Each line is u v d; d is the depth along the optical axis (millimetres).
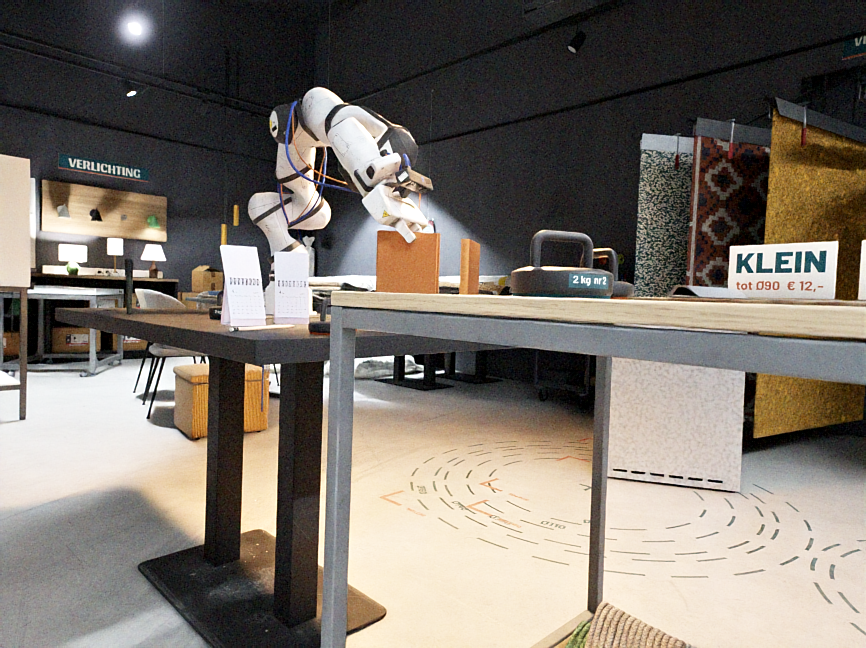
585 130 5288
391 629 1456
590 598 1239
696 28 4595
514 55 5864
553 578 1746
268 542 1898
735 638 1482
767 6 4246
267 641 1373
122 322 1351
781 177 3045
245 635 1395
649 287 3732
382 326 673
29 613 1499
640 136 3656
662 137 3681
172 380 5169
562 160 5462
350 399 749
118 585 1638
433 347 1166
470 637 1434
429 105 6749
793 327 375
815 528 2236
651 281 3733
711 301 447
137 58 6842
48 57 5718
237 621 1451
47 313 5973
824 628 1551
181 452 2941
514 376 5876
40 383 4834
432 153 6717
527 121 5750
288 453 1422
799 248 636
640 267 3712
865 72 3821
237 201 7758
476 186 6233
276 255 1380
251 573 1692
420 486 2525
